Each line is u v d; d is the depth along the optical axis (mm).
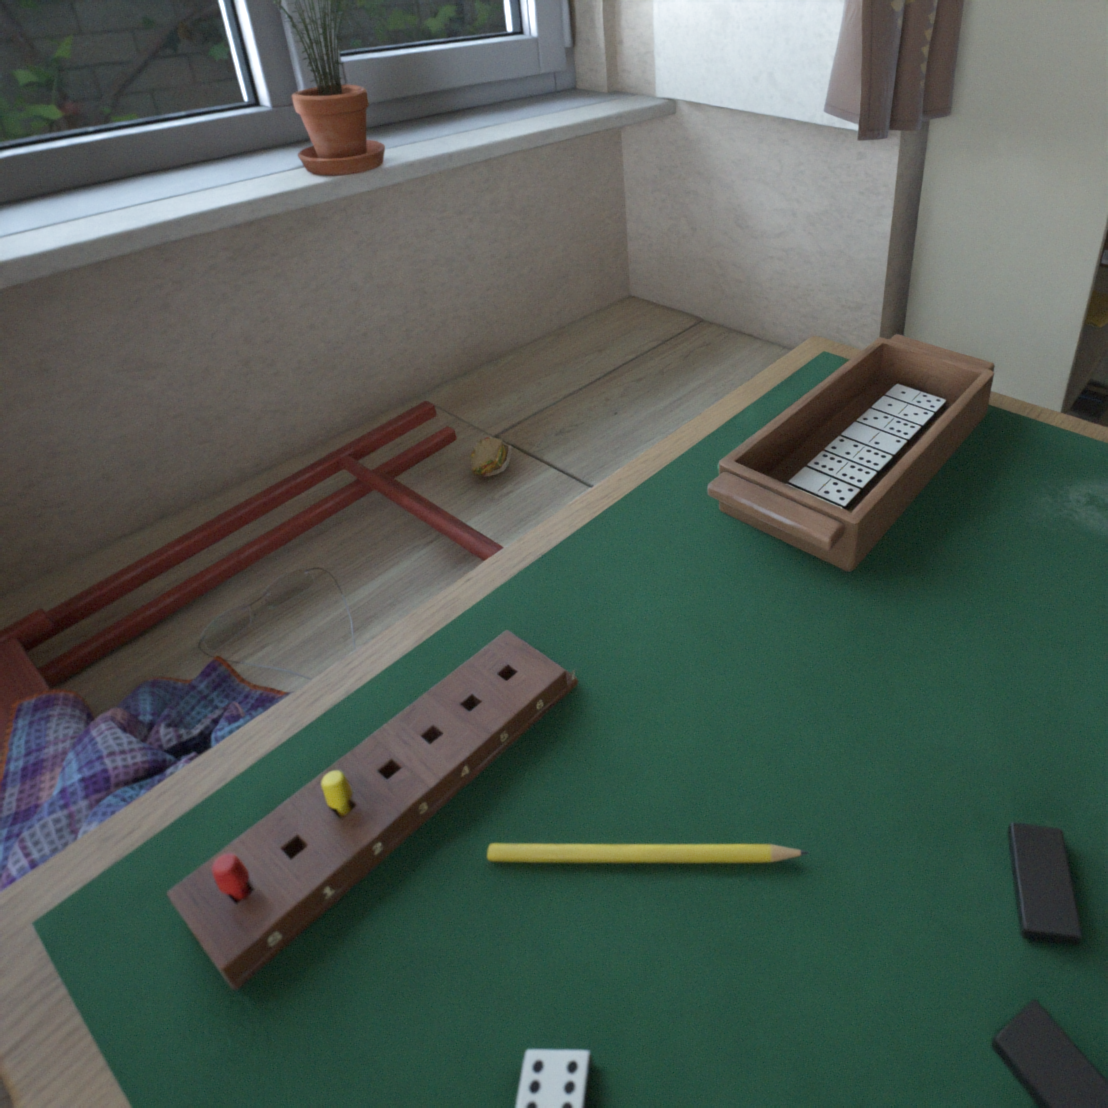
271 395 1060
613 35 1368
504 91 1310
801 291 1354
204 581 850
